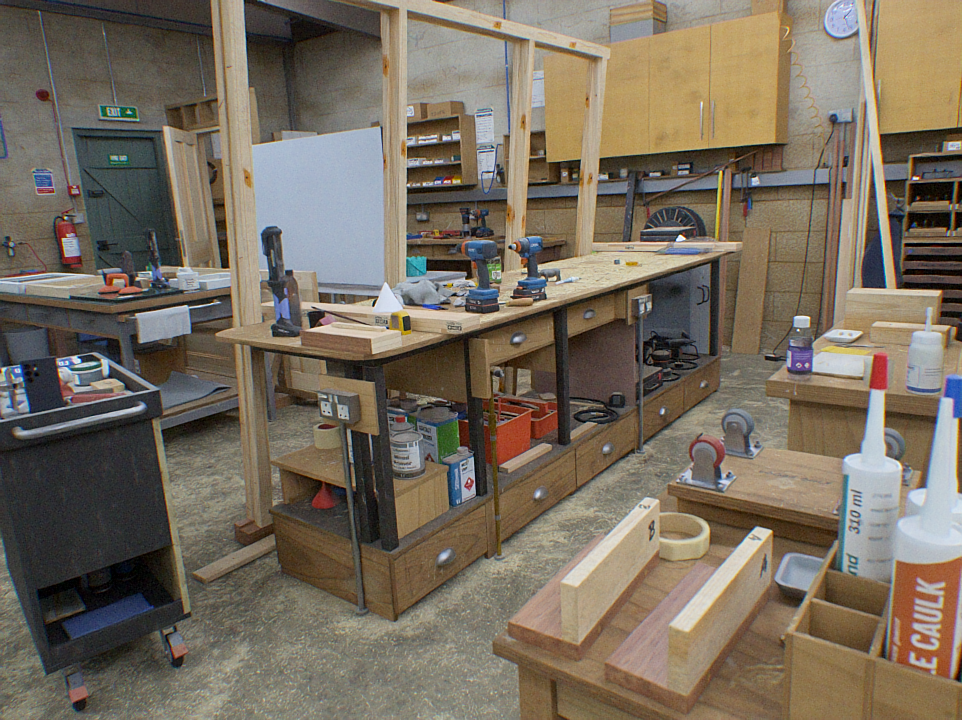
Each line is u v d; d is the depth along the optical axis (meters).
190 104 6.593
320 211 4.740
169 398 4.084
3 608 2.417
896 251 4.450
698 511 1.060
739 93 4.890
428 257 6.662
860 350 1.790
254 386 2.614
